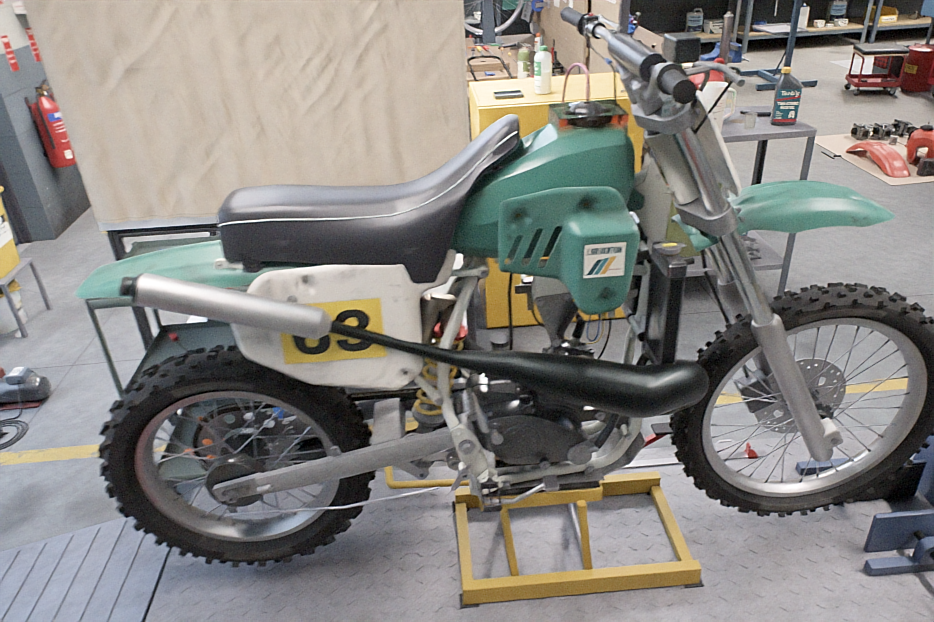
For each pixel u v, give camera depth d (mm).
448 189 1367
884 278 3592
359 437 1702
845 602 1763
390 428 1687
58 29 2080
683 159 1337
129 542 2101
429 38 2150
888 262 3740
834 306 1603
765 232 4144
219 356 1596
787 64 6969
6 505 2498
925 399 1780
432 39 2152
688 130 1296
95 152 2256
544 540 1978
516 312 3304
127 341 3434
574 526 1961
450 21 2128
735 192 1389
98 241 4541
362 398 1752
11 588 2082
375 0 2083
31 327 3604
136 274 1434
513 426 1596
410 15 2108
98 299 2037
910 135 5373
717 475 1858
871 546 1877
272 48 2139
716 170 1473
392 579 1890
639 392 1446
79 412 2952
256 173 2319
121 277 1438
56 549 2175
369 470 1655
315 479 1652
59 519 2425
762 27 7255
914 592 1779
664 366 1491
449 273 1434
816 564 1865
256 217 1366
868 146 5031
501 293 3248
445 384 1567
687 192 1453
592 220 1350
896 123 5540
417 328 1469
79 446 2758
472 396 1388
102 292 1416
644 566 1812
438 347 1488
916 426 1816
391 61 2176
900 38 8919
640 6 8907
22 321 3622
